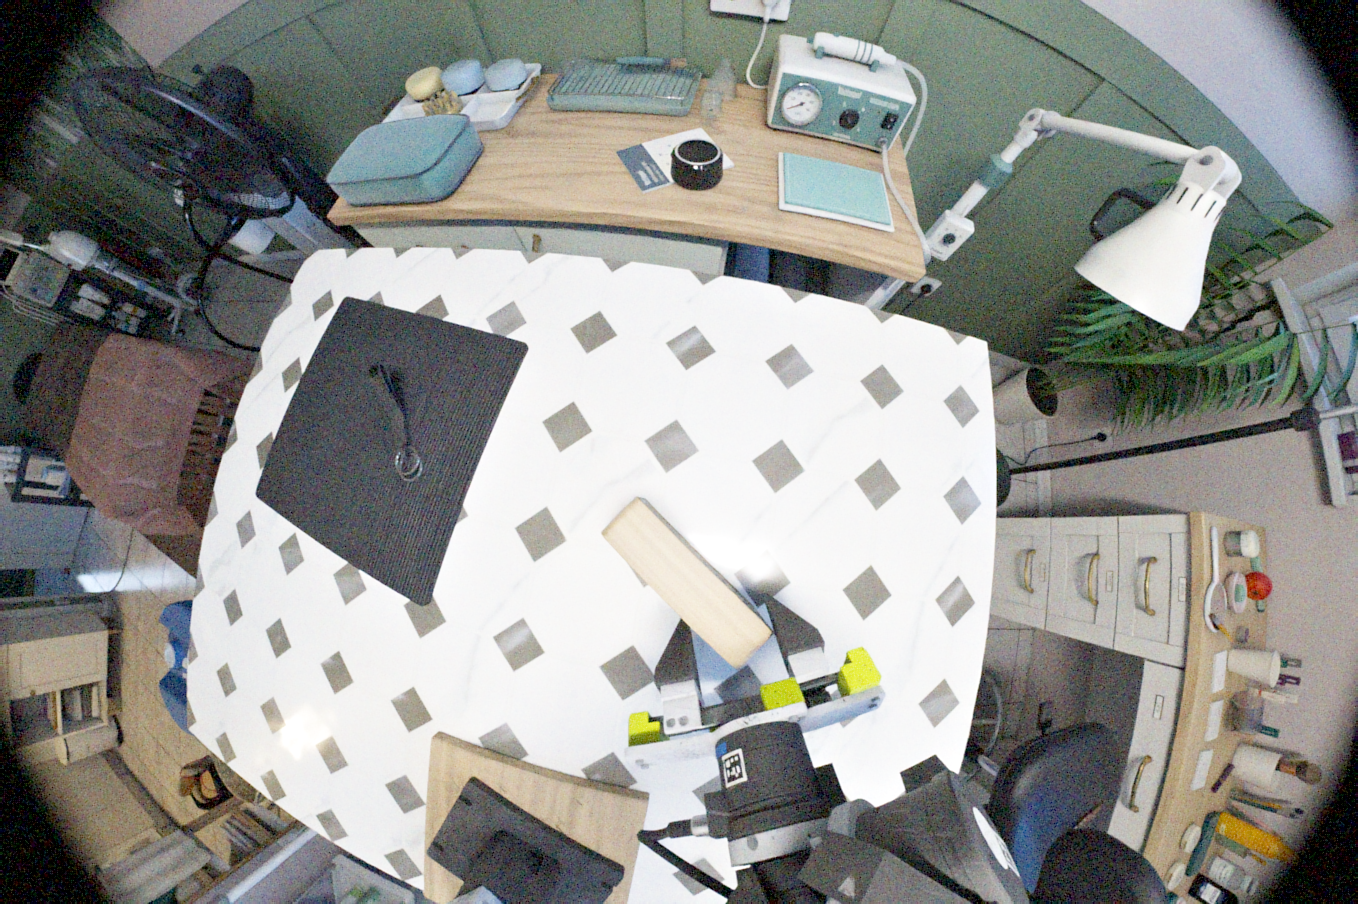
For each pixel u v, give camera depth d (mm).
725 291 356
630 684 271
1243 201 302
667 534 233
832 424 325
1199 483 564
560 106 505
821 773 133
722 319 349
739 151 489
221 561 278
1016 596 843
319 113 600
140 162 227
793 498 309
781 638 198
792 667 180
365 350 335
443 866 201
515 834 216
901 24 380
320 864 605
